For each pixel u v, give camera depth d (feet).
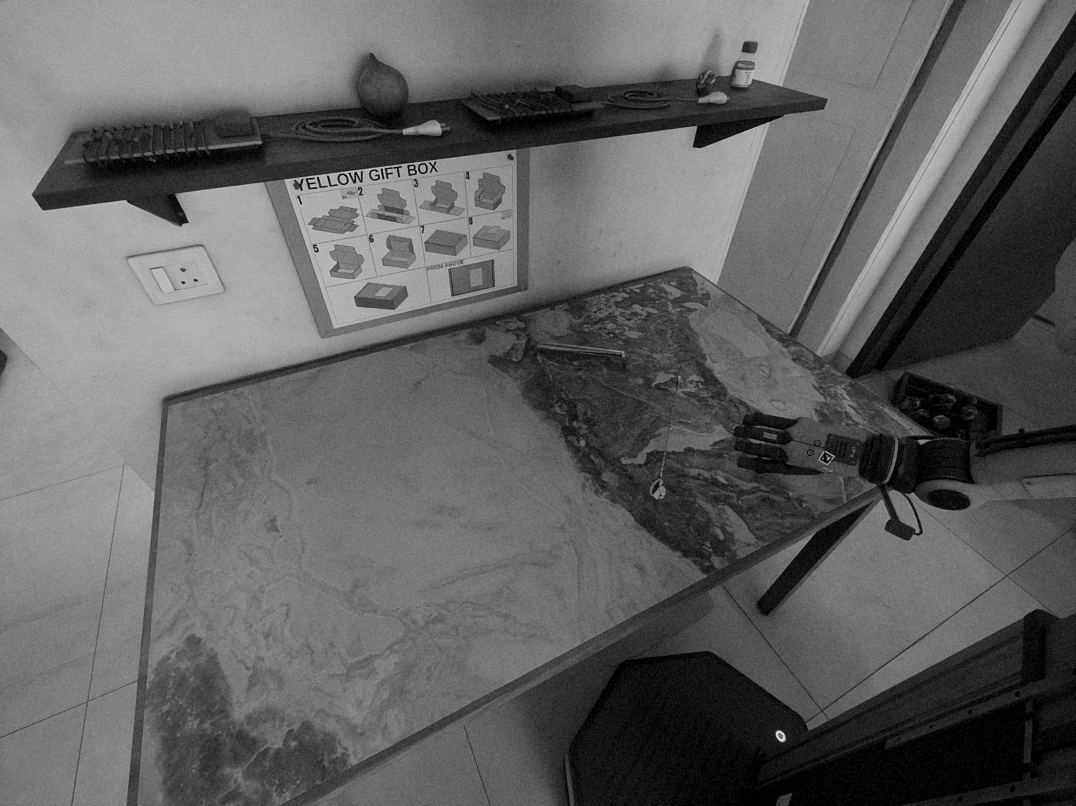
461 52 2.561
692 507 2.502
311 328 3.190
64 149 1.939
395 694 1.855
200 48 2.113
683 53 3.115
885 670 4.222
